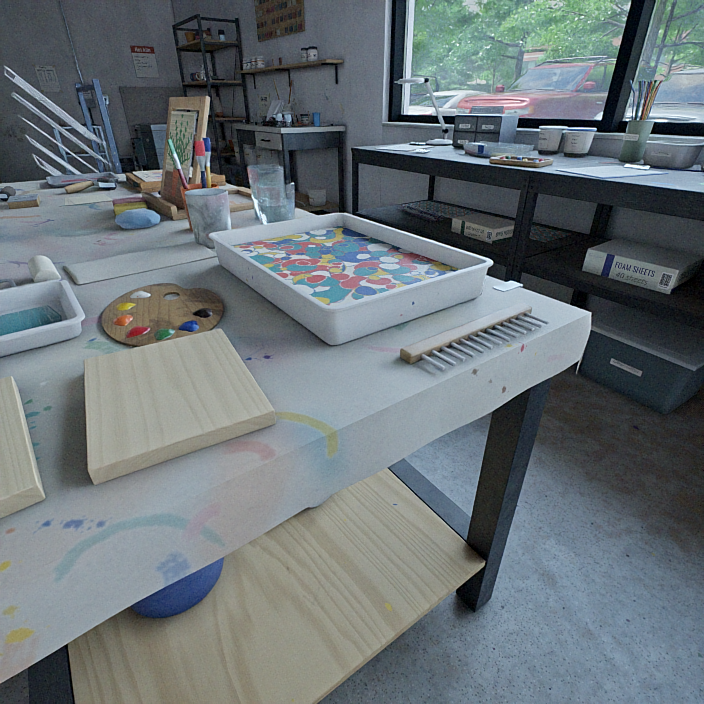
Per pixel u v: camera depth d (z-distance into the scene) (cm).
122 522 32.4
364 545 93.5
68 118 216.4
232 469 37.1
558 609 101.1
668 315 142.5
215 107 528.7
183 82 518.8
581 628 97.5
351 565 89.5
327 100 370.5
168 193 129.5
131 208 117.6
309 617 80.5
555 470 139.1
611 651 93.4
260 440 40.2
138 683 71.5
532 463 141.9
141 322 61.0
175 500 34.2
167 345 52.4
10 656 29.9
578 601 102.7
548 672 90.0
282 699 69.5
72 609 31.5
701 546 115.3
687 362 149.6
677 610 100.8
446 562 90.0
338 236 88.5
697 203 127.4
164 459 37.7
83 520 32.6
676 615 99.9
